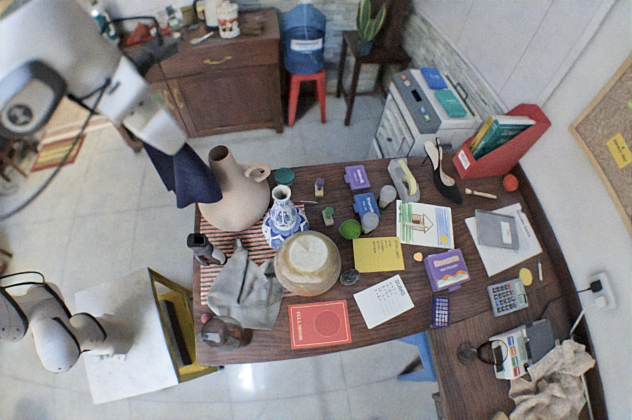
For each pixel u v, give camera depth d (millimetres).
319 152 1924
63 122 2099
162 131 333
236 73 1468
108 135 1993
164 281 1025
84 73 238
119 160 1856
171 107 1574
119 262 1458
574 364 490
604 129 519
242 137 1978
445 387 587
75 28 197
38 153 1896
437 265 739
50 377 1027
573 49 555
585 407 487
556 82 657
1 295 344
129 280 879
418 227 832
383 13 1276
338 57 1955
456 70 1209
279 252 589
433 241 808
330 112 2135
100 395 649
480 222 831
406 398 1145
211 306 682
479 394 567
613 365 456
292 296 720
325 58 1950
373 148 1600
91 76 246
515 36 783
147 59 321
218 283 711
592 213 599
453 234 823
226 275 725
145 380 704
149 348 763
